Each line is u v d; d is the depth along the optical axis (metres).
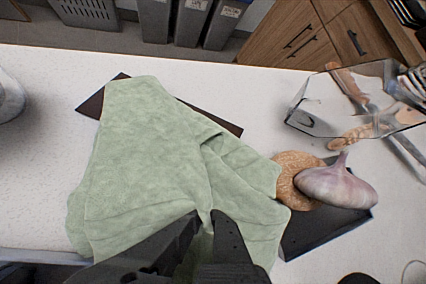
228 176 0.100
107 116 0.103
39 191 0.109
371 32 0.567
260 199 0.089
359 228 0.193
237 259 0.050
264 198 0.089
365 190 0.112
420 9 0.504
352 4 0.603
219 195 0.103
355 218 0.191
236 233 0.066
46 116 0.123
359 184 0.114
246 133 0.180
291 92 0.226
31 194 0.107
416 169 0.274
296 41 0.841
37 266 0.090
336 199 0.113
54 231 0.105
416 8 0.491
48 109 0.124
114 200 0.086
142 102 0.109
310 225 0.168
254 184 0.097
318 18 0.722
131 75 0.155
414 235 0.222
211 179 0.108
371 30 0.566
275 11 0.933
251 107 0.193
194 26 1.126
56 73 0.134
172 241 0.065
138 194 0.094
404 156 0.274
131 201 0.090
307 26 0.737
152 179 0.102
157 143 0.105
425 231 0.232
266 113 0.199
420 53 0.472
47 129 0.120
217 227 0.072
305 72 0.252
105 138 0.097
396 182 0.244
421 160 0.243
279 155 0.165
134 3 1.113
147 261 0.052
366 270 0.178
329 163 0.205
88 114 0.126
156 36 1.173
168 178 0.105
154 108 0.109
